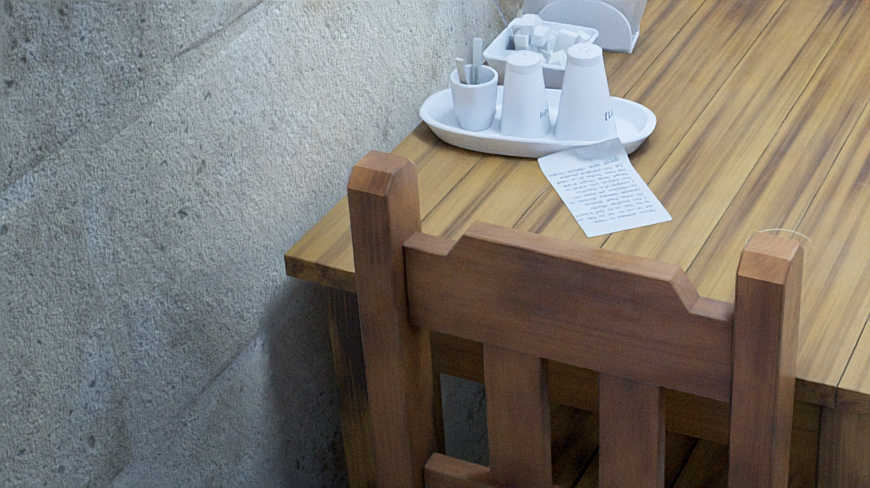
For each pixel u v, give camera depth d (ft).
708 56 5.236
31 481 3.391
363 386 4.372
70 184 3.374
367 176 3.737
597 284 3.690
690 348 3.687
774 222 4.382
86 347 3.519
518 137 4.592
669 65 5.171
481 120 4.692
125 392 3.696
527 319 3.806
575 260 3.683
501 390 3.956
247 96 3.993
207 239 3.928
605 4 5.161
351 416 4.443
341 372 4.376
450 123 4.760
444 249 3.820
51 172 3.309
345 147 4.528
